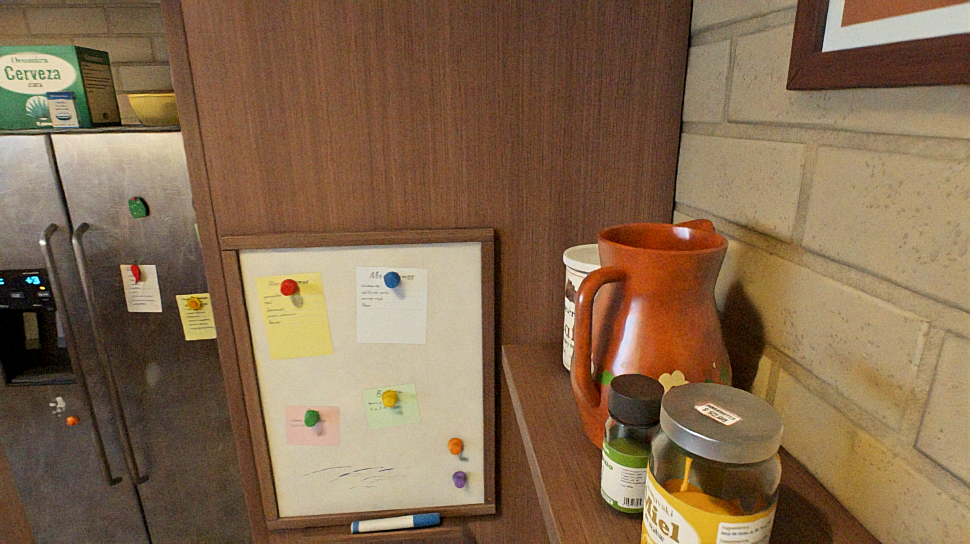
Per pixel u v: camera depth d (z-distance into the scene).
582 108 0.675
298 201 0.678
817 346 0.459
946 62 0.311
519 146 0.682
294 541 0.833
